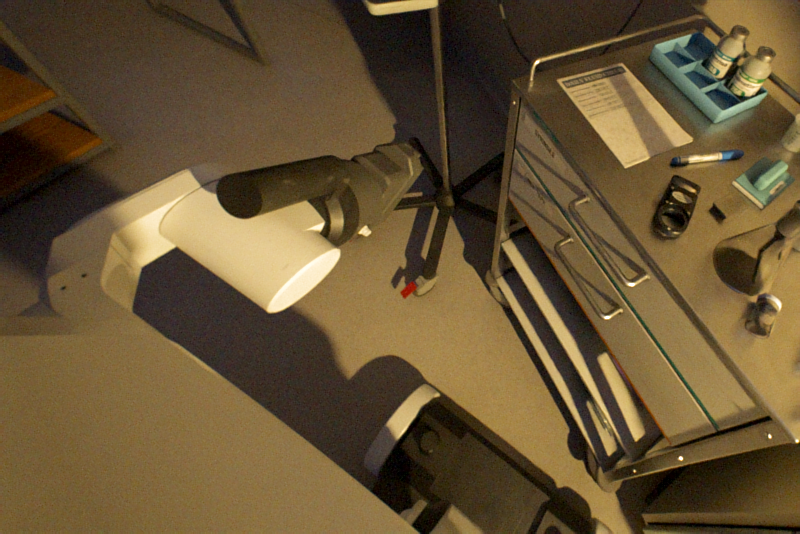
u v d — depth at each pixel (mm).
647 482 1249
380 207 478
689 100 796
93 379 55
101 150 1455
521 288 1323
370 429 1187
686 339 590
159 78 1685
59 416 50
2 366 52
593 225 686
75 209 1366
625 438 943
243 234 343
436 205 1488
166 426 55
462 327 1377
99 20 1781
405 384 1259
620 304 709
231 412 60
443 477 1002
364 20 2110
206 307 1279
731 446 593
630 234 600
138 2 1873
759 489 756
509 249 1138
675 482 1149
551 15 1415
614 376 1009
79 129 1442
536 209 855
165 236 347
